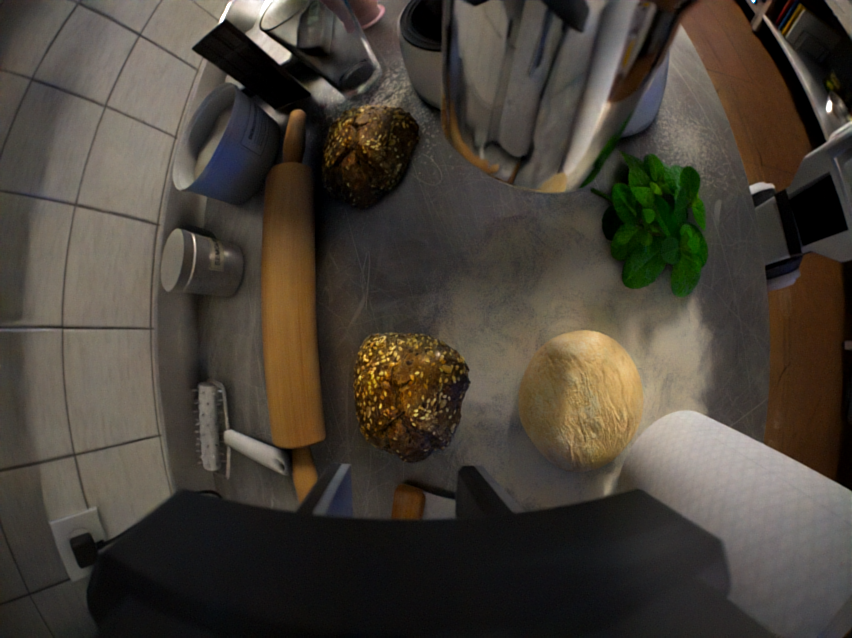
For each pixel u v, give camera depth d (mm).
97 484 209
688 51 183
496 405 267
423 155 284
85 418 209
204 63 322
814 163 147
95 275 230
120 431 262
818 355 647
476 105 97
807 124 525
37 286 141
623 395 193
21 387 117
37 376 142
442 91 113
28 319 130
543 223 252
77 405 200
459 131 116
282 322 270
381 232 298
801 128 557
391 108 270
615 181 230
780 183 692
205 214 398
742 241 188
